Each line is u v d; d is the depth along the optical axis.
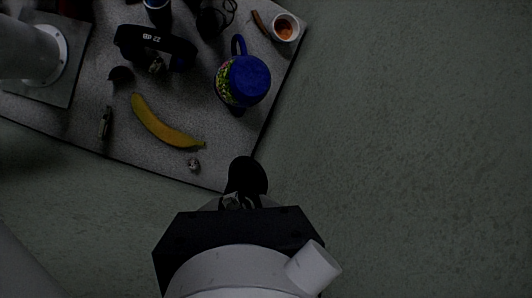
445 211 0.157
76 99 0.384
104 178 0.352
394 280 0.174
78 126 0.398
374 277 0.193
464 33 0.172
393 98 0.244
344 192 0.270
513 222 0.105
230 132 0.509
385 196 0.217
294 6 0.661
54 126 0.379
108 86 0.401
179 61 0.376
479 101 0.151
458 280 0.127
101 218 0.254
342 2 0.409
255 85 0.376
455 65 0.178
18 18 0.287
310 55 0.462
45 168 0.279
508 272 0.096
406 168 0.205
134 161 0.455
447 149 0.171
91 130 0.409
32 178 0.241
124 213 0.291
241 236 0.132
